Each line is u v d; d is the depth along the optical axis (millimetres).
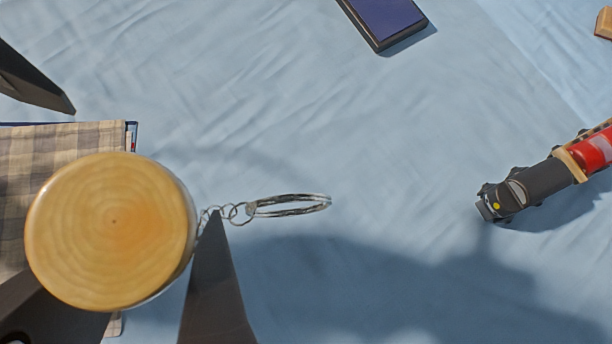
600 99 382
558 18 407
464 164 356
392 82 376
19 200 325
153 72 367
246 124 357
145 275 62
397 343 311
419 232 337
